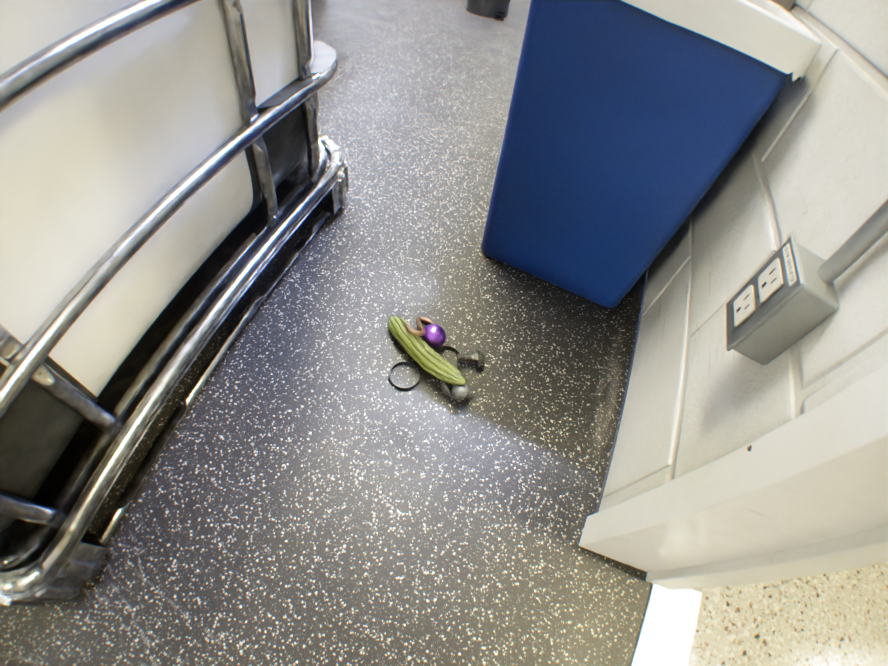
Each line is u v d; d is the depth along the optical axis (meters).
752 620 0.537
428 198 0.971
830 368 0.266
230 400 0.649
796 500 0.268
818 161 0.359
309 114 0.660
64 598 0.409
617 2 0.421
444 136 1.130
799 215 0.375
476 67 1.436
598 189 0.650
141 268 0.458
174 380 0.544
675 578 0.501
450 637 0.505
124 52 0.313
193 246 0.544
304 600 0.507
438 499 0.611
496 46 1.596
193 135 0.457
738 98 0.441
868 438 0.193
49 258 0.325
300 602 0.505
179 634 0.450
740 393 0.383
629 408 0.693
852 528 0.263
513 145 0.654
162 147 0.418
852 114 0.308
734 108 0.453
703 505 0.344
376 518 0.584
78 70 0.276
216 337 0.706
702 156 0.525
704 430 0.424
